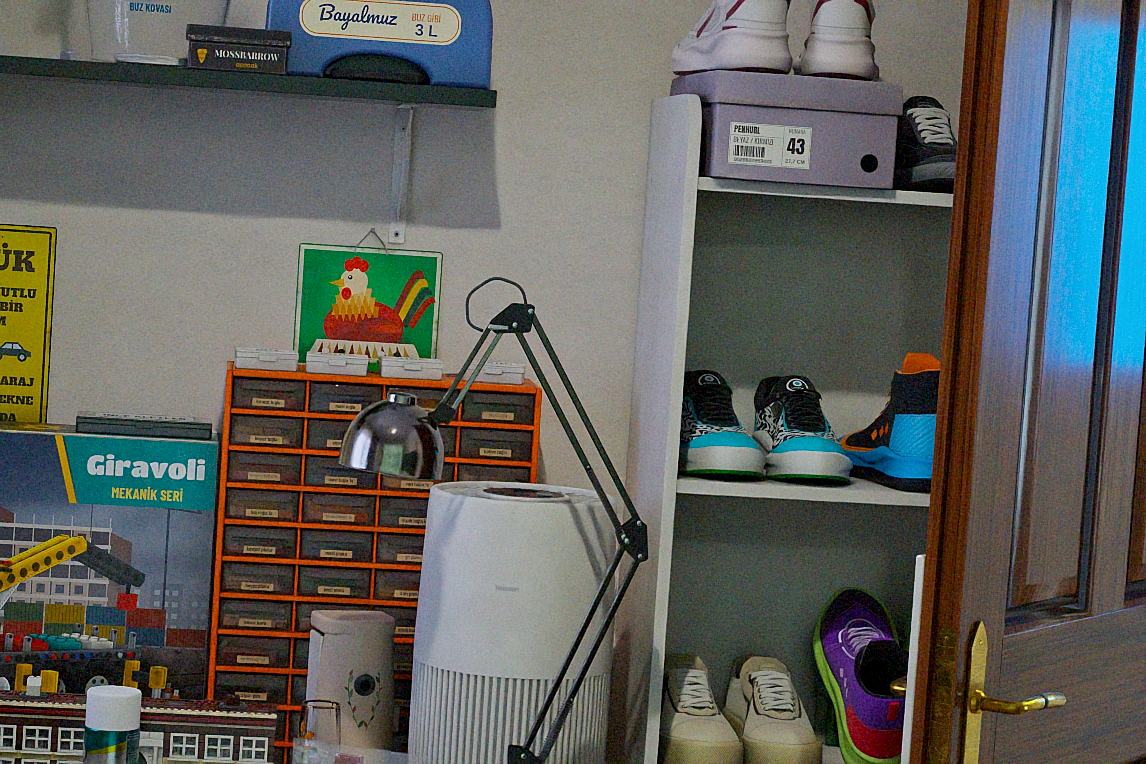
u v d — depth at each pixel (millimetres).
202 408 3811
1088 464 3437
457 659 3474
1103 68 3338
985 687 3220
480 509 3461
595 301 3858
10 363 3774
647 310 3759
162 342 3798
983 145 3122
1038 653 3336
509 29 3818
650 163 3812
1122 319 3454
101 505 3674
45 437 3660
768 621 3901
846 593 3798
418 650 3535
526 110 3828
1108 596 3499
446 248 3830
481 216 3832
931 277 3890
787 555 3897
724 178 3516
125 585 3685
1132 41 3408
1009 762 3296
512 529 3451
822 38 3540
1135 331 3492
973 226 3131
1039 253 3251
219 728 3348
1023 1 3134
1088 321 3370
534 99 3828
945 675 3155
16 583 3670
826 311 3878
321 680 3587
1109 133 3370
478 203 3831
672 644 3889
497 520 3454
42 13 3749
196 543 3691
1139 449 3560
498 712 3464
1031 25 3157
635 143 3848
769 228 3860
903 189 3618
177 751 3437
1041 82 3194
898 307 3888
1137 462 3561
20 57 3515
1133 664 3588
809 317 3876
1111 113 3370
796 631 3906
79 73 3524
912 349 3895
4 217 3763
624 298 3862
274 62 3553
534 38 3822
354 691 3572
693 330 3859
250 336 3810
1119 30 3366
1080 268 3336
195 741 3435
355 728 3575
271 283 3808
